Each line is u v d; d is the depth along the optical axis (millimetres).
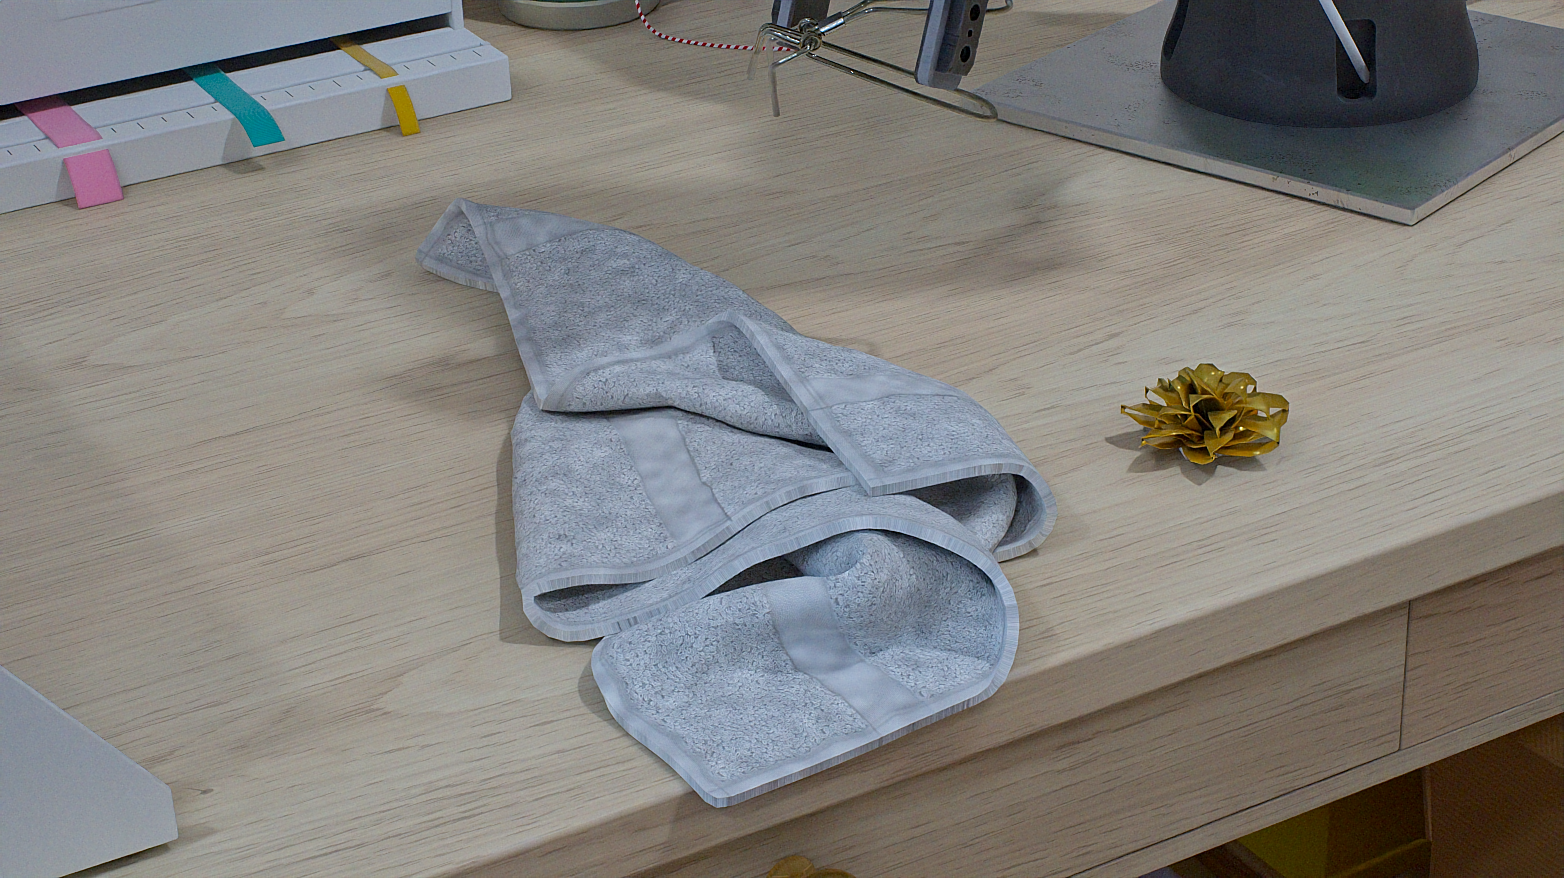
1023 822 1047
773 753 929
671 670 960
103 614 1031
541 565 1011
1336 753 1118
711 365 1124
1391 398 1145
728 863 983
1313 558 1035
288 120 1426
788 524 1000
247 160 1422
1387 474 1089
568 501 1049
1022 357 1191
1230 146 1364
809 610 960
